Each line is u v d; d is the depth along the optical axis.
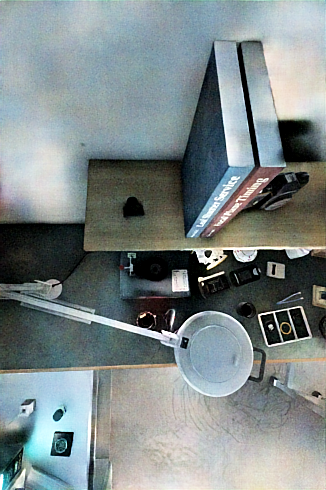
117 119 0.404
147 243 0.465
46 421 0.746
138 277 0.800
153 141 0.462
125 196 0.490
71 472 0.714
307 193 0.515
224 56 0.257
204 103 0.306
